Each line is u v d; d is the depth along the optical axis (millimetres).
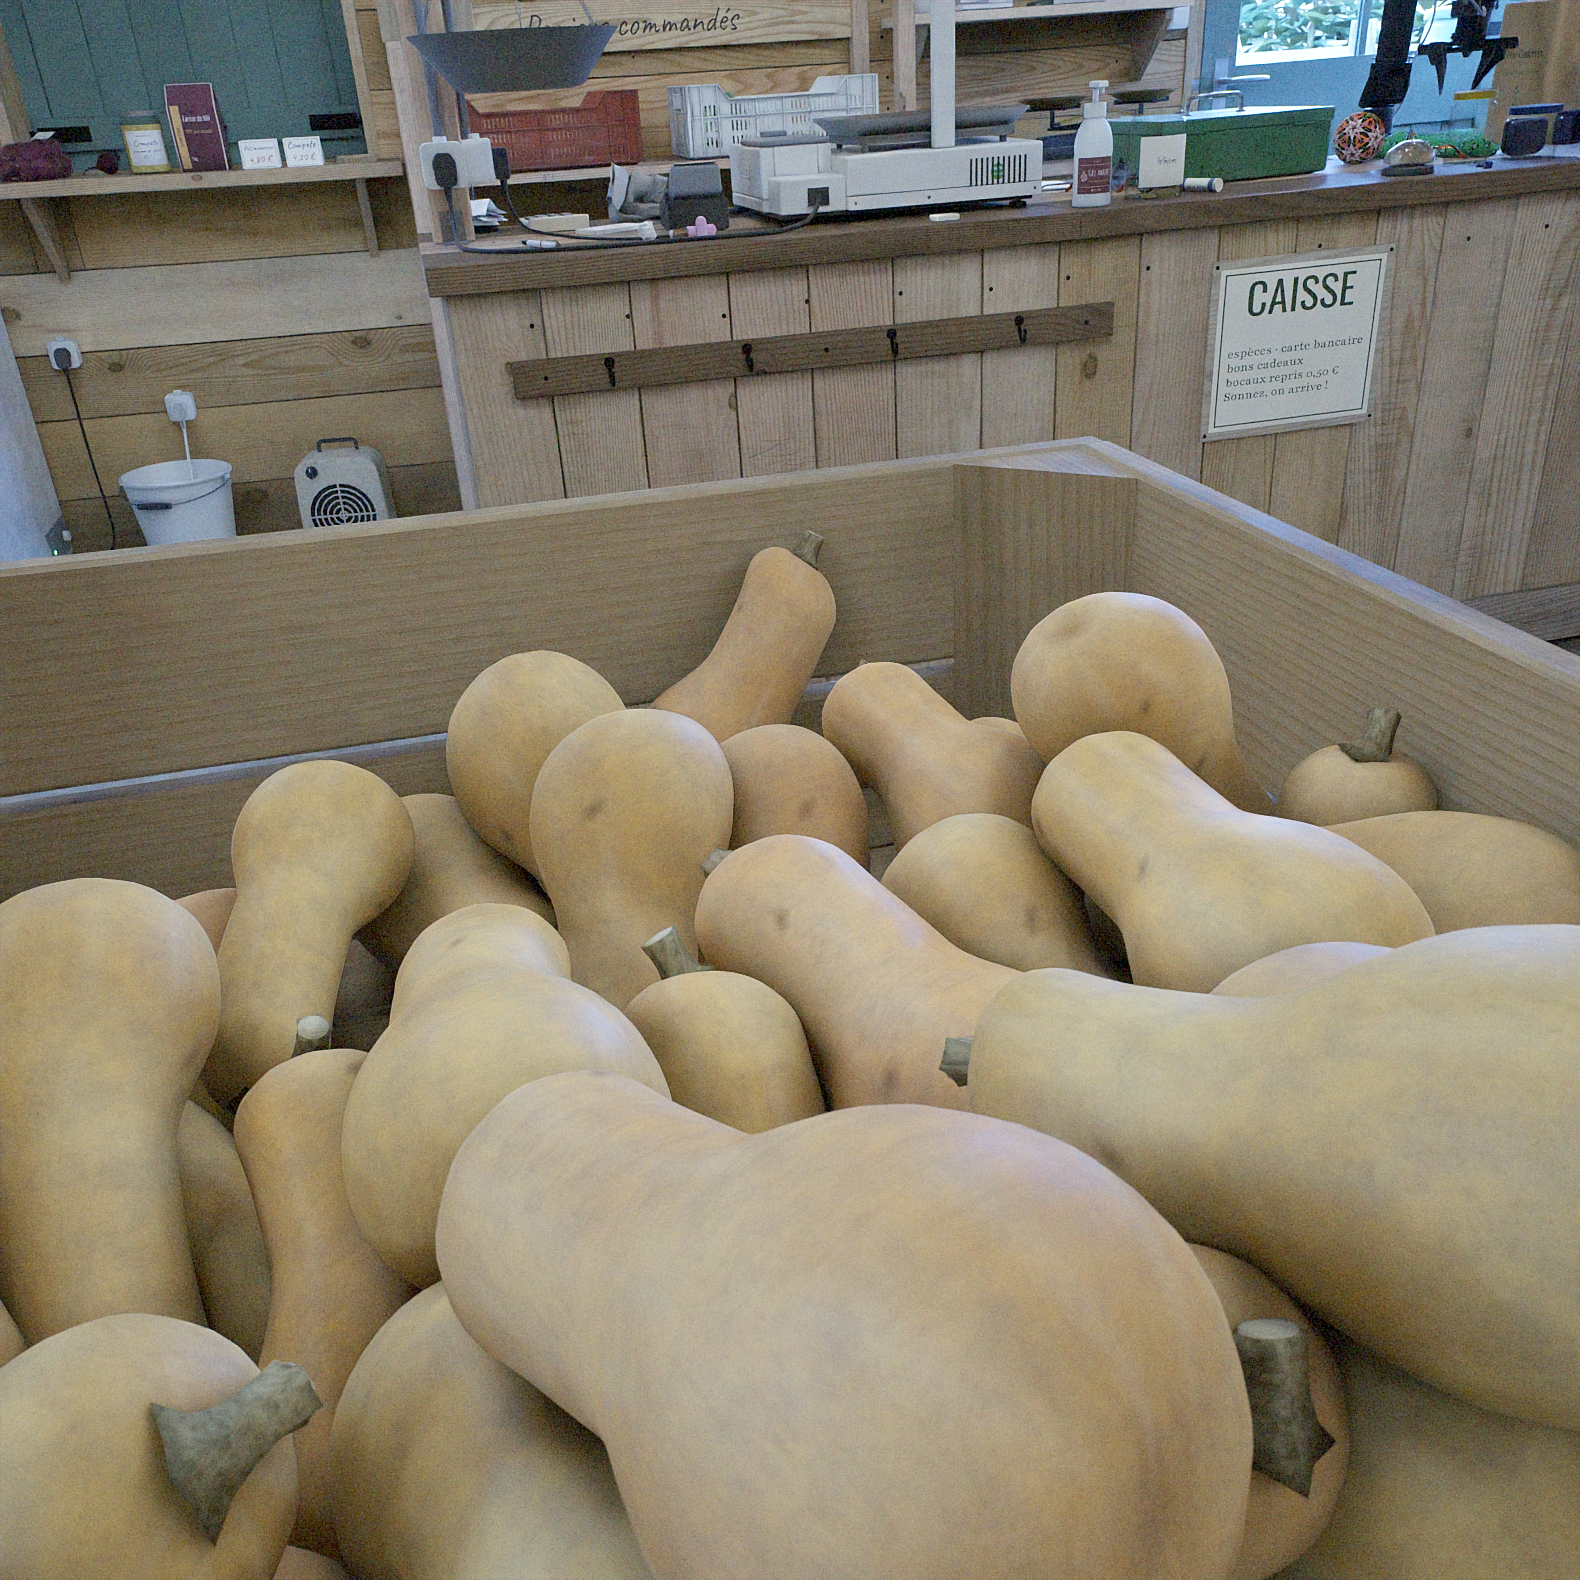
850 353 2315
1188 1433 260
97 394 3914
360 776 829
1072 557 1056
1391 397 2608
